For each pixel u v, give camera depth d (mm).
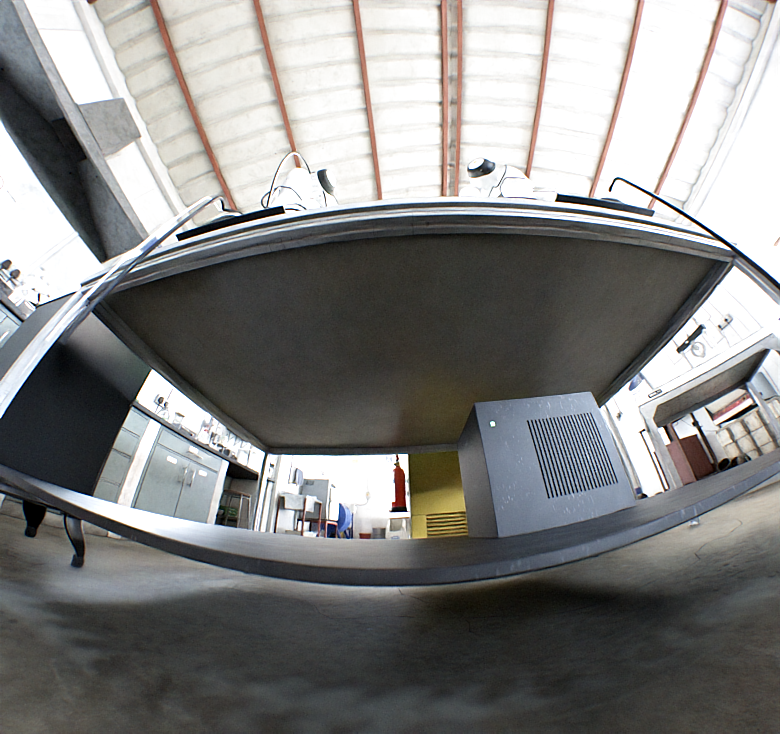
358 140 2256
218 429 2723
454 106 2130
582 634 303
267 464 1379
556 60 1490
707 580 283
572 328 655
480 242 460
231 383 844
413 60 1712
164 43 979
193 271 472
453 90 1994
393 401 963
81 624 180
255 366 765
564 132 2035
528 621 430
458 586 905
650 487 2942
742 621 128
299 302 570
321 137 2142
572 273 507
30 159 620
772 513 386
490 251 475
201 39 1094
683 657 137
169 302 532
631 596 384
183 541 150
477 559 155
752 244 1329
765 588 150
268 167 2206
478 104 2058
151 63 1060
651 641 201
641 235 377
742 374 983
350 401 956
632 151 1878
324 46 1460
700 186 1720
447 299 577
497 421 542
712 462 1950
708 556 389
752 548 286
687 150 1574
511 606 557
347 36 1444
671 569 432
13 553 239
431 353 736
